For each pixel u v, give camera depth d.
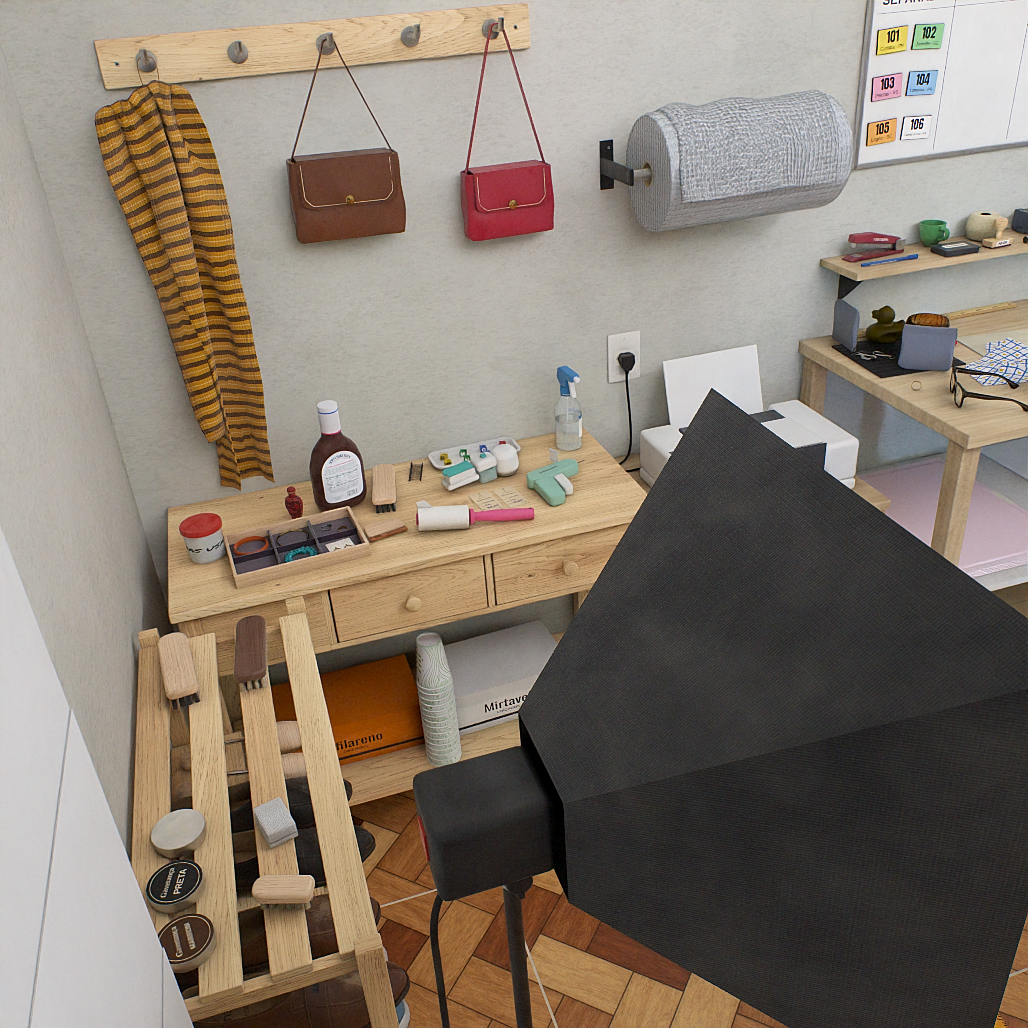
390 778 2.185
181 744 1.807
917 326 2.161
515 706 2.308
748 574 0.685
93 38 1.705
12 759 0.516
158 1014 0.719
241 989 1.113
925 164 2.320
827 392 2.543
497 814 0.671
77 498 1.493
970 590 0.571
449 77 1.911
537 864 0.698
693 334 2.342
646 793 0.629
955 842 0.578
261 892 1.175
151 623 1.967
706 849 0.639
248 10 1.756
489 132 1.982
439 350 2.165
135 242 1.828
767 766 0.590
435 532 1.967
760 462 0.750
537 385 2.279
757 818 0.613
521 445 2.293
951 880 0.594
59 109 1.739
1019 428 1.953
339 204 1.872
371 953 1.116
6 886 0.467
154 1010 0.709
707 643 0.668
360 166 1.853
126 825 1.348
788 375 2.481
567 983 1.915
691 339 2.347
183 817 1.314
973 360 2.249
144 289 1.920
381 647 2.487
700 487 0.774
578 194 2.097
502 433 2.309
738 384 2.334
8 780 0.503
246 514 2.087
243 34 1.756
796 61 2.108
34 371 1.381
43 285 1.587
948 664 0.550
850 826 0.595
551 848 0.696
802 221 2.291
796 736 0.580
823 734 0.570
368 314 2.079
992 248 2.318
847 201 2.303
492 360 2.215
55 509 1.327
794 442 2.140
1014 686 0.519
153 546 2.174
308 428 2.157
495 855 0.681
